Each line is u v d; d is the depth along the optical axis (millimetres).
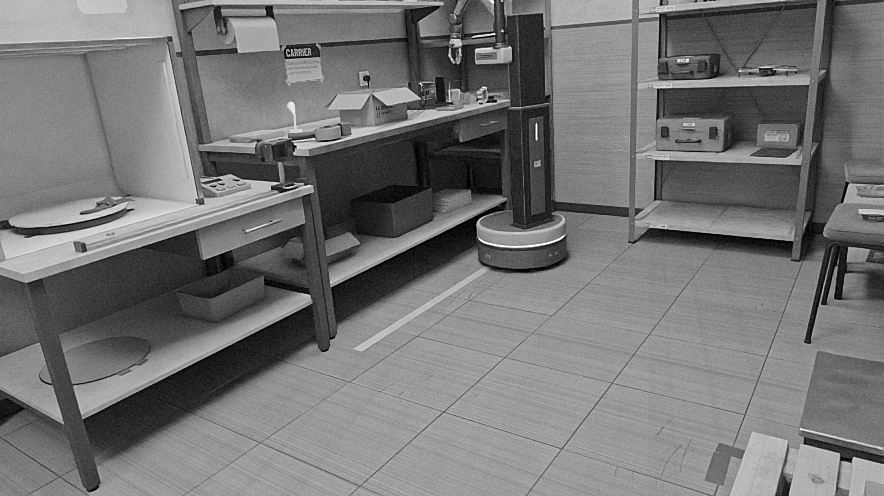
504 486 1848
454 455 2005
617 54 4111
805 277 3147
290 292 2801
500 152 4244
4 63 2280
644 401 2214
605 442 2009
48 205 2351
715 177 3992
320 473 1970
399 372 2544
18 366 2293
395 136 3101
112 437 2251
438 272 3623
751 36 3650
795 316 2748
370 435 2143
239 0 2766
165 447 2167
